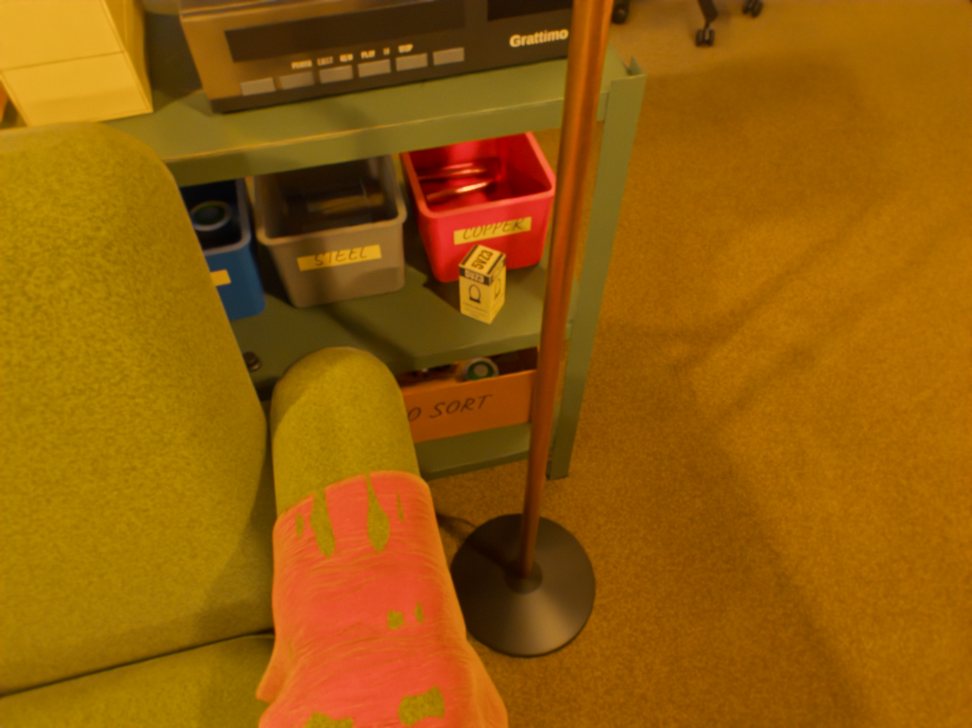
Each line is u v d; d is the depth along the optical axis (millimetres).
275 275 967
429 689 498
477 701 574
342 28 591
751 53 2083
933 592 1110
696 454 1264
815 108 1909
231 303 888
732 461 1255
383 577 539
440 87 653
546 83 655
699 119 1887
